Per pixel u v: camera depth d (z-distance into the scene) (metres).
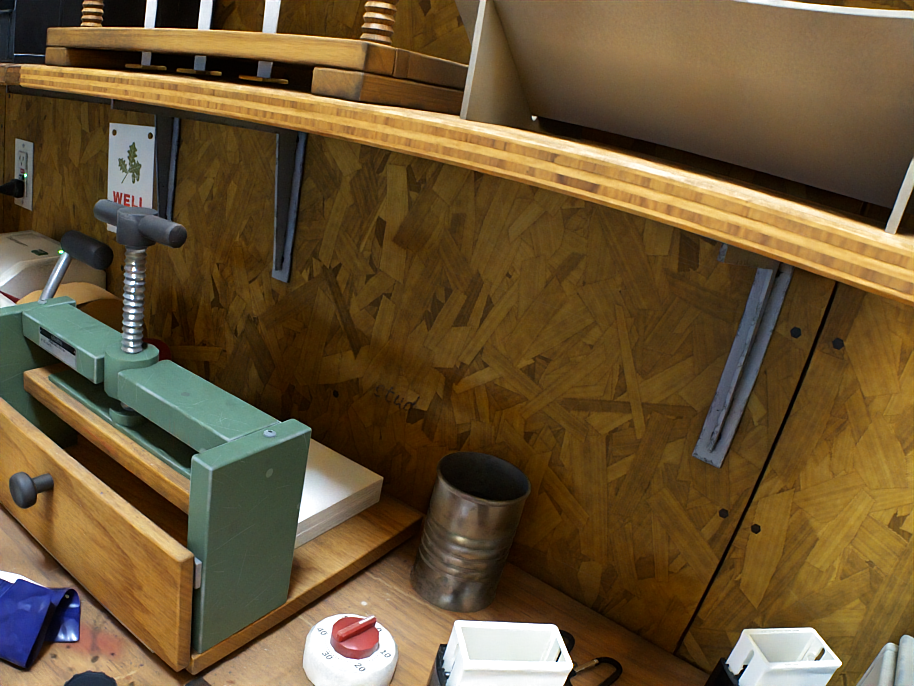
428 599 0.575
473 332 0.617
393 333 0.677
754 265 0.341
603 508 0.569
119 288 0.985
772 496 0.469
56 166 1.036
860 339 0.404
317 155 0.686
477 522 0.531
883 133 0.251
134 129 0.876
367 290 0.686
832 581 0.447
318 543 0.587
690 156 0.454
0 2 0.668
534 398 0.591
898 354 0.390
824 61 0.243
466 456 0.587
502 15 0.338
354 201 0.670
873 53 0.227
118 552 0.452
